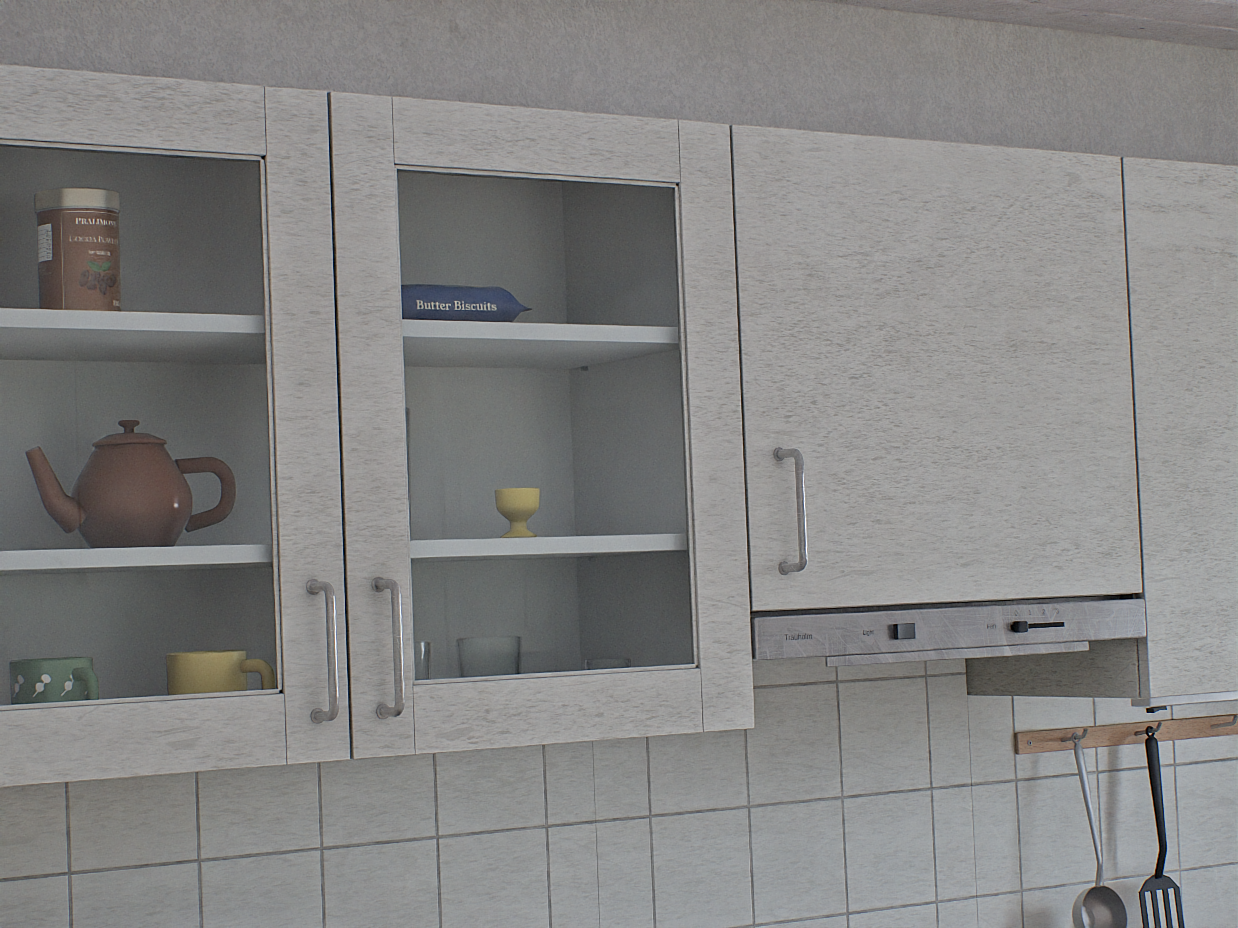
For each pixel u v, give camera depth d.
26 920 2.694
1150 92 3.697
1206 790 3.654
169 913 2.782
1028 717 3.478
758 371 2.841
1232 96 3.789
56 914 2.713
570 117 2.727
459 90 3.062
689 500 2.784
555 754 3.064
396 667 2.525
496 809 3.014
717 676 2.784
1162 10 3.504
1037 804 3.477
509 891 3.017
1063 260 3.104
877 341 2.937
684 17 3.251
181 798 2.799
